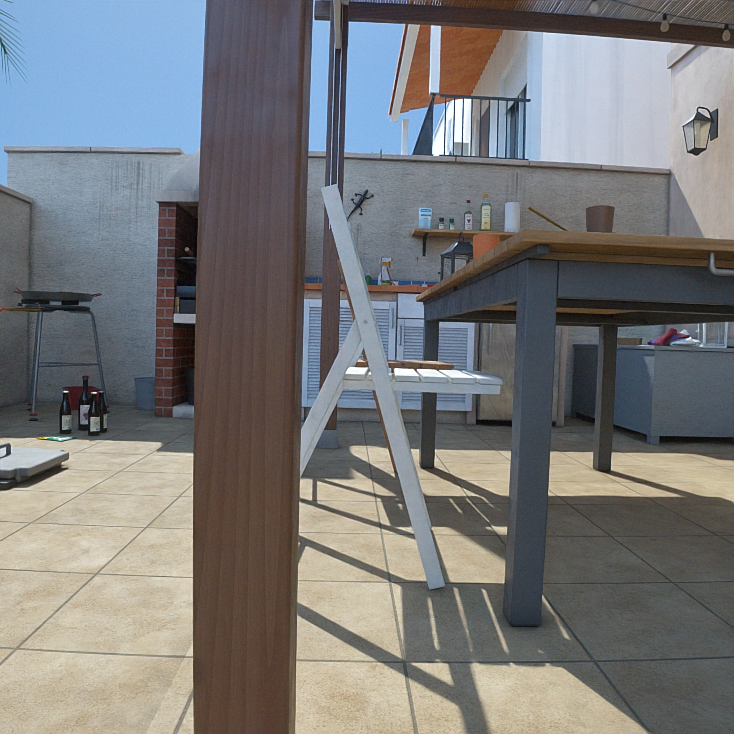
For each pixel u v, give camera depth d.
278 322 0.511
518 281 1.117
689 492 2.163
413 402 3.837
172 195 3.711
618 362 3.664
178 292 3.789
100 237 4.327
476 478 2.332
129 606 1.131
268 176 0.506
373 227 4.380
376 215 4.376
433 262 4.402
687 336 3.226
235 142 0.504
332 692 0.874
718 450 3.091
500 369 3.802
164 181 4.323
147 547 1.457
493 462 2.657
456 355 3.835
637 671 0.942
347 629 1.075
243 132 0.503
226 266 0.508
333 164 2.849
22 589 1.177
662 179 4.423
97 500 1.850
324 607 1.163
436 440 3.218
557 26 3.382
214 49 0.500
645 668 0.951
